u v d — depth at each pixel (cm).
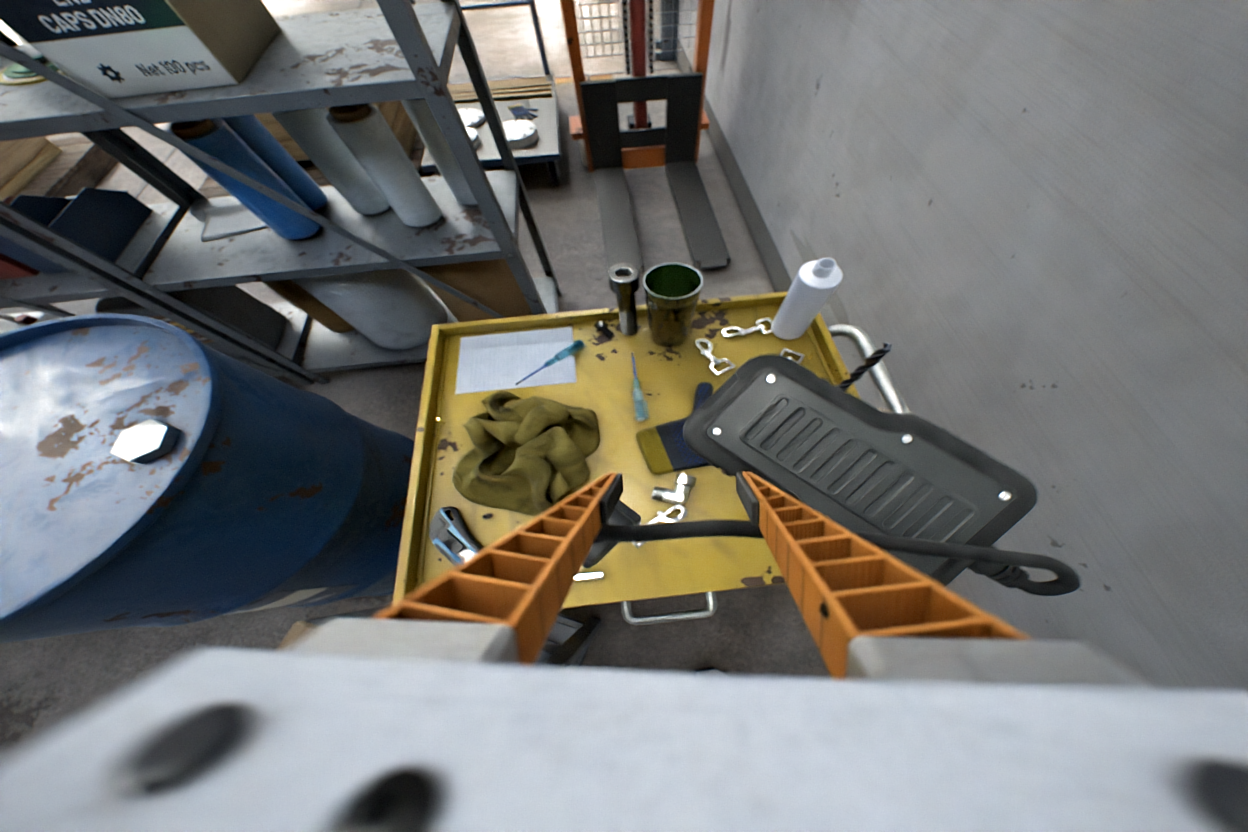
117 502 46.6
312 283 111.6
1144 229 49.9
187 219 111.1
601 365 58.1
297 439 64.2
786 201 147.7
